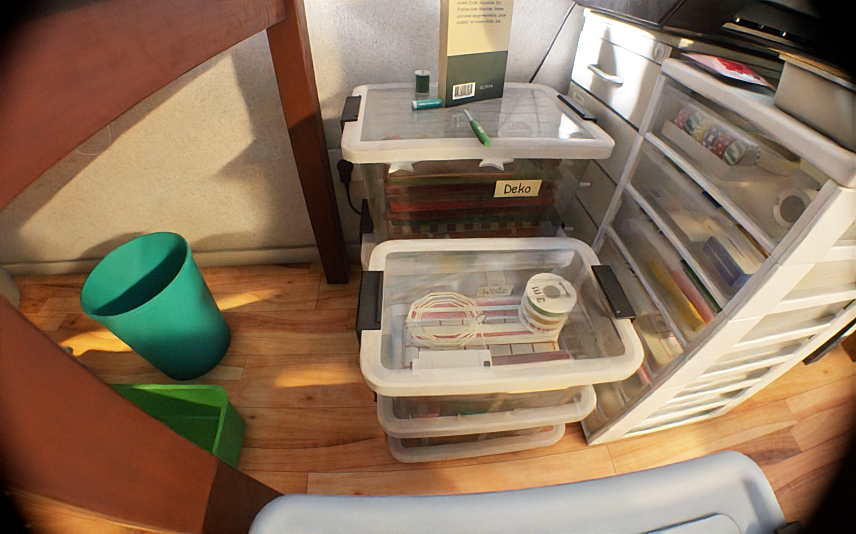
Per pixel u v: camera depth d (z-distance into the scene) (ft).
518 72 2.104
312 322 2.677
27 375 0.310
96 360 2.328
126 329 1.704
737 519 0.541
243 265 3.140
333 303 2.817
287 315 2.723
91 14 0.441
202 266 3.104
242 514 0.800
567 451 1.940
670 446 1.895
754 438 1.847
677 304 1.283
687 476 0.615
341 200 2.753
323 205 2.378
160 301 1.748
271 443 1.985
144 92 0.611
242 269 3.101
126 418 0.473
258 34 1.827
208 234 2.891
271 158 2.436
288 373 2.350
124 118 2.063
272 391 2.245
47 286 2.906
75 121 0.444
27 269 2.939
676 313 1.599
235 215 2.772
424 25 1.879
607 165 1.780
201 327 2.117
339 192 2.698
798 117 0.709
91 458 0.386
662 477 0.622
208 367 2.298
